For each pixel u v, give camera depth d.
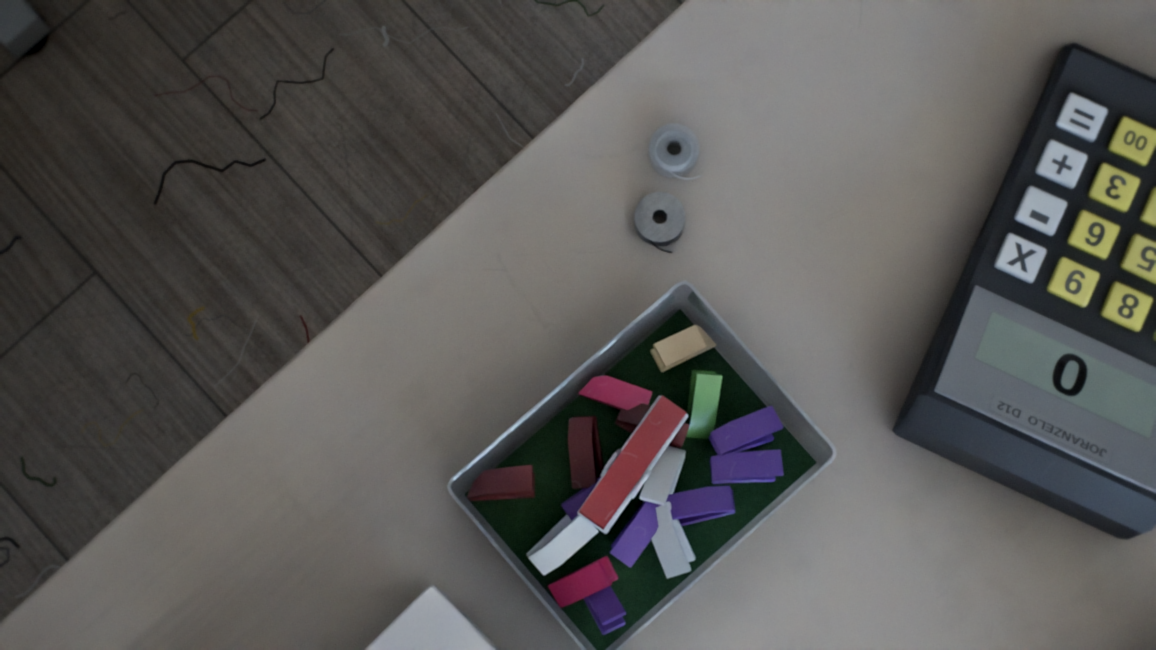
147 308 1.569
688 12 0.745
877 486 0.719
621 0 1.608
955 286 0.730
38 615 0.711
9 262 1.574
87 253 1.576
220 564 0.714
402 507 0.717
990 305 0.702
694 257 0.731
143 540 0.715
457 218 0.733
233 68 1.598
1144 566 0.715
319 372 0.724
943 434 0.684
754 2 0.745
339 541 0.715
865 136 0.738
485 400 0.723
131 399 1.559
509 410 0.722
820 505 0.718
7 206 1.581
